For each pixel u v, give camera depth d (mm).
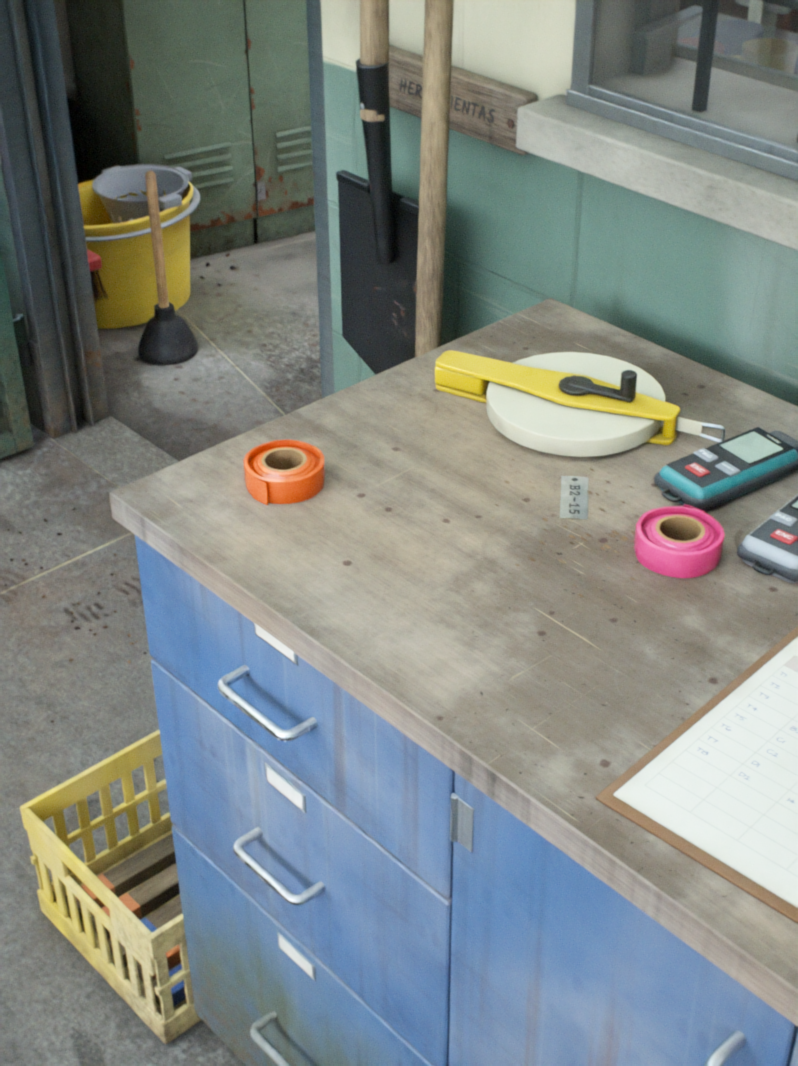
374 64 1768
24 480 3010
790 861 1017
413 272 1921
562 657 1202
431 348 1841
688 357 1727
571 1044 1204
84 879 1904
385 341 2025
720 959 981
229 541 1336
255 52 3651
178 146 3671
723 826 1044
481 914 1231
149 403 3260
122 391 3304
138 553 1454
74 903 1984
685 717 1143
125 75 3552
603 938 1111
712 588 1276
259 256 3878
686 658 1200
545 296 1865
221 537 1341
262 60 3670
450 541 1334
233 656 1387
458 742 1121
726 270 1637
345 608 1256
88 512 2915
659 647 1211
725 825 1045
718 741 1114
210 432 3159
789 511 1320
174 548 1346
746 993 1008
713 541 1296
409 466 1437
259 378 3349
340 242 1996
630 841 1039
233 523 1359
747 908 990
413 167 1955
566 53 1687
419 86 1851
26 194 2854
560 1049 1220
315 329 3541
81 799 2052
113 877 2104
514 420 1456
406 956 1362
